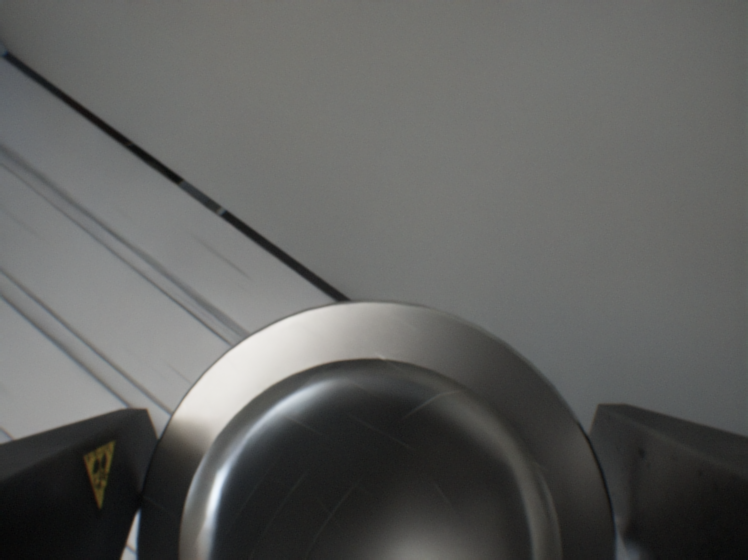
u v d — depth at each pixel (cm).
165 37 23.1
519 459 10.5
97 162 32.5
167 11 21.7
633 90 12.7
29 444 8.4
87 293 29.0
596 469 10.1
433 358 10.6
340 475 11.4
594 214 15.9
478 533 10.8
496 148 16.4
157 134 30.4
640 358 19.0
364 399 11.2
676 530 8.2
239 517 11.0
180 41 22.6
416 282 24.6
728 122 11.9
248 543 10.9
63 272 29.4
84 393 26.8
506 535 10.6
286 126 22.3
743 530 6.7
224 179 29.2
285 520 11.2
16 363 27.1
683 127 12.6
